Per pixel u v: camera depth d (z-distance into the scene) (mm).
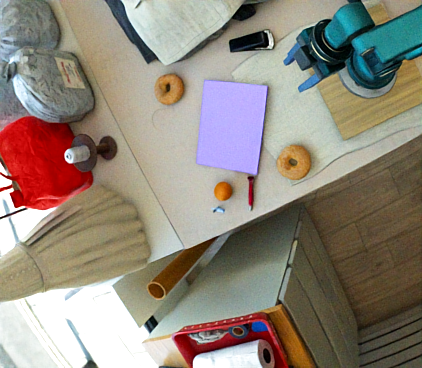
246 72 781
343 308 1373
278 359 734
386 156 1426
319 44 402
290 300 793
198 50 811
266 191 833
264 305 774
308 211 1630
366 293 1600
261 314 701
